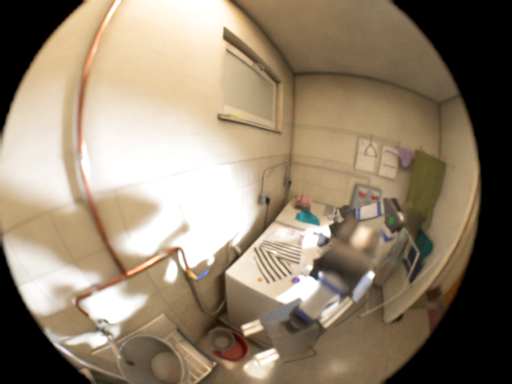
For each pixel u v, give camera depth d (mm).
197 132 455
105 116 204
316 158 1340
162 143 361
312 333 264
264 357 215
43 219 94
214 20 303
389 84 576
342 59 642
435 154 399
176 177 424
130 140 280
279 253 740
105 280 238
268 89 912
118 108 225
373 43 274
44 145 85
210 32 325
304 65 951
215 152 554
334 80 954
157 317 401
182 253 469
